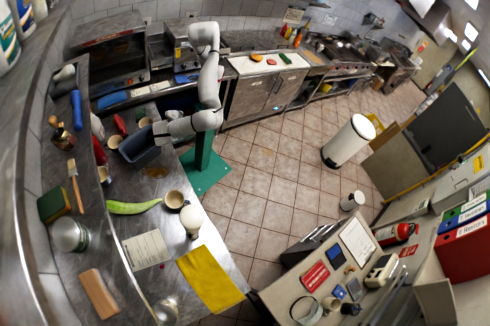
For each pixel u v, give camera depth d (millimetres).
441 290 312
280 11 1838
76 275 276
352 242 1092
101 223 361
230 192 1928
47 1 234
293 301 841
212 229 861
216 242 835
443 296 300
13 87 130
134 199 827
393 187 2224
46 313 58
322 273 946
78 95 470
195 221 504
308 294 875
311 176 2274
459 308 262
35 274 74
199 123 638
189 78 1321
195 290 694
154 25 1321
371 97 3851
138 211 779
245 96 1775
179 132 705
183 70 1314
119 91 1102
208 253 797
